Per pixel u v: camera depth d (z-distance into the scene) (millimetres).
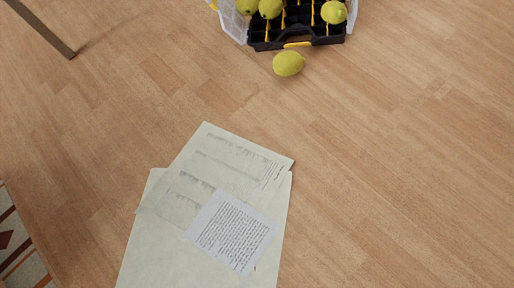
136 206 990
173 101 1149
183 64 1217
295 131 1101
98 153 1064
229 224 970
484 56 1231
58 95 1161
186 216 978
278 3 1215
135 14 1327
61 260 916
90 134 1094
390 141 1087
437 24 1296
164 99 1153
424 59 1225
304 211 990
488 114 1130
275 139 1089
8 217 960
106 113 1129
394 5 1337
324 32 1267
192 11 1330
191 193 1008
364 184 1026
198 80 1186
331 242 953
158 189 1007
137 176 1031
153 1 1357
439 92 1166
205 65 1214
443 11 1324
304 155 1066
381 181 1031
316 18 1276
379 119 1121
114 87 1175
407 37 1268
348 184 1026
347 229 969
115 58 1231
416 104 1145
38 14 1341
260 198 1005
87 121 1115
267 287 900
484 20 1305
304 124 1112
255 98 1154
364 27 1289
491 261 932
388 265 928
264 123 1113
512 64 1217
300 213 988
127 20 1314
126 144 1079
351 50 1242
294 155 1066
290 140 1088
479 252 942
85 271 905
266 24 1270
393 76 1193
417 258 936
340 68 1207
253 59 1225
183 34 1278
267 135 1095
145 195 1004
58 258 918
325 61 1221
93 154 1062
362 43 1256
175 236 952
